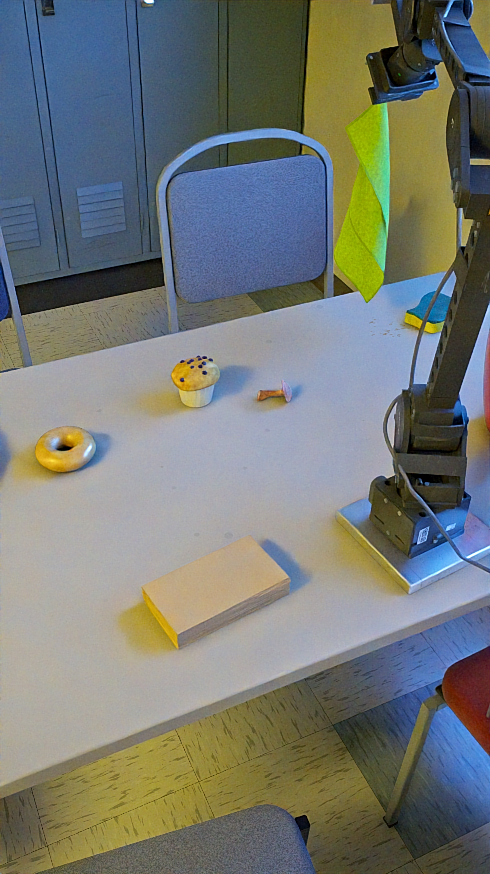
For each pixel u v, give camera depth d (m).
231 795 1.647
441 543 1.134
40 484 1.247
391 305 1.668
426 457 1.072
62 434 1.293
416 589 1.091
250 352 1.531
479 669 1.321
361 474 1.272
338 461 1.295
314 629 1.045
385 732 1.757
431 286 1.731
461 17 1.051
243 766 1.695
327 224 2.062
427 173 2.444
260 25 2.745
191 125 2.844
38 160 2.694
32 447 1.313
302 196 1.993
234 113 2.884
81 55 2.565
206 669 0.997
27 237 2.823
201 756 1.711
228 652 1.016
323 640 1.032
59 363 1.496
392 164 2.593
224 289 2.024
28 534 1.167
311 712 1.792
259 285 2.056
